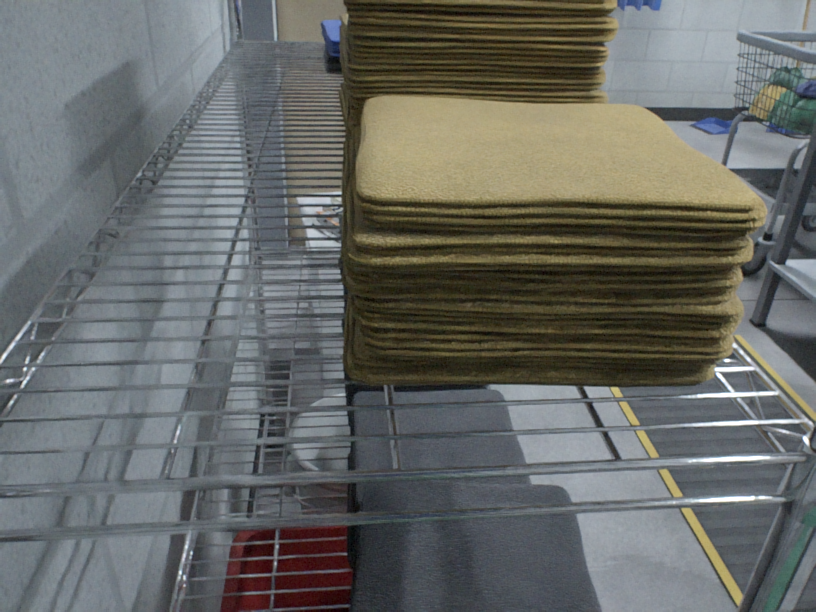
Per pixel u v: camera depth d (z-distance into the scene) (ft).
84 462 1.787
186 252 1.602
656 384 1.188
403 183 1.053
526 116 1.442
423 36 1.608
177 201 2.881
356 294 1.096
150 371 2.424
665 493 5.517
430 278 1.078
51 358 1.595
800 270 7.402
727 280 1.101
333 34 3.511
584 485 5.564
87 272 1.621
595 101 1.721
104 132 1.990
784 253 7.434
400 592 1.795
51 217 1.610
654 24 14.960
